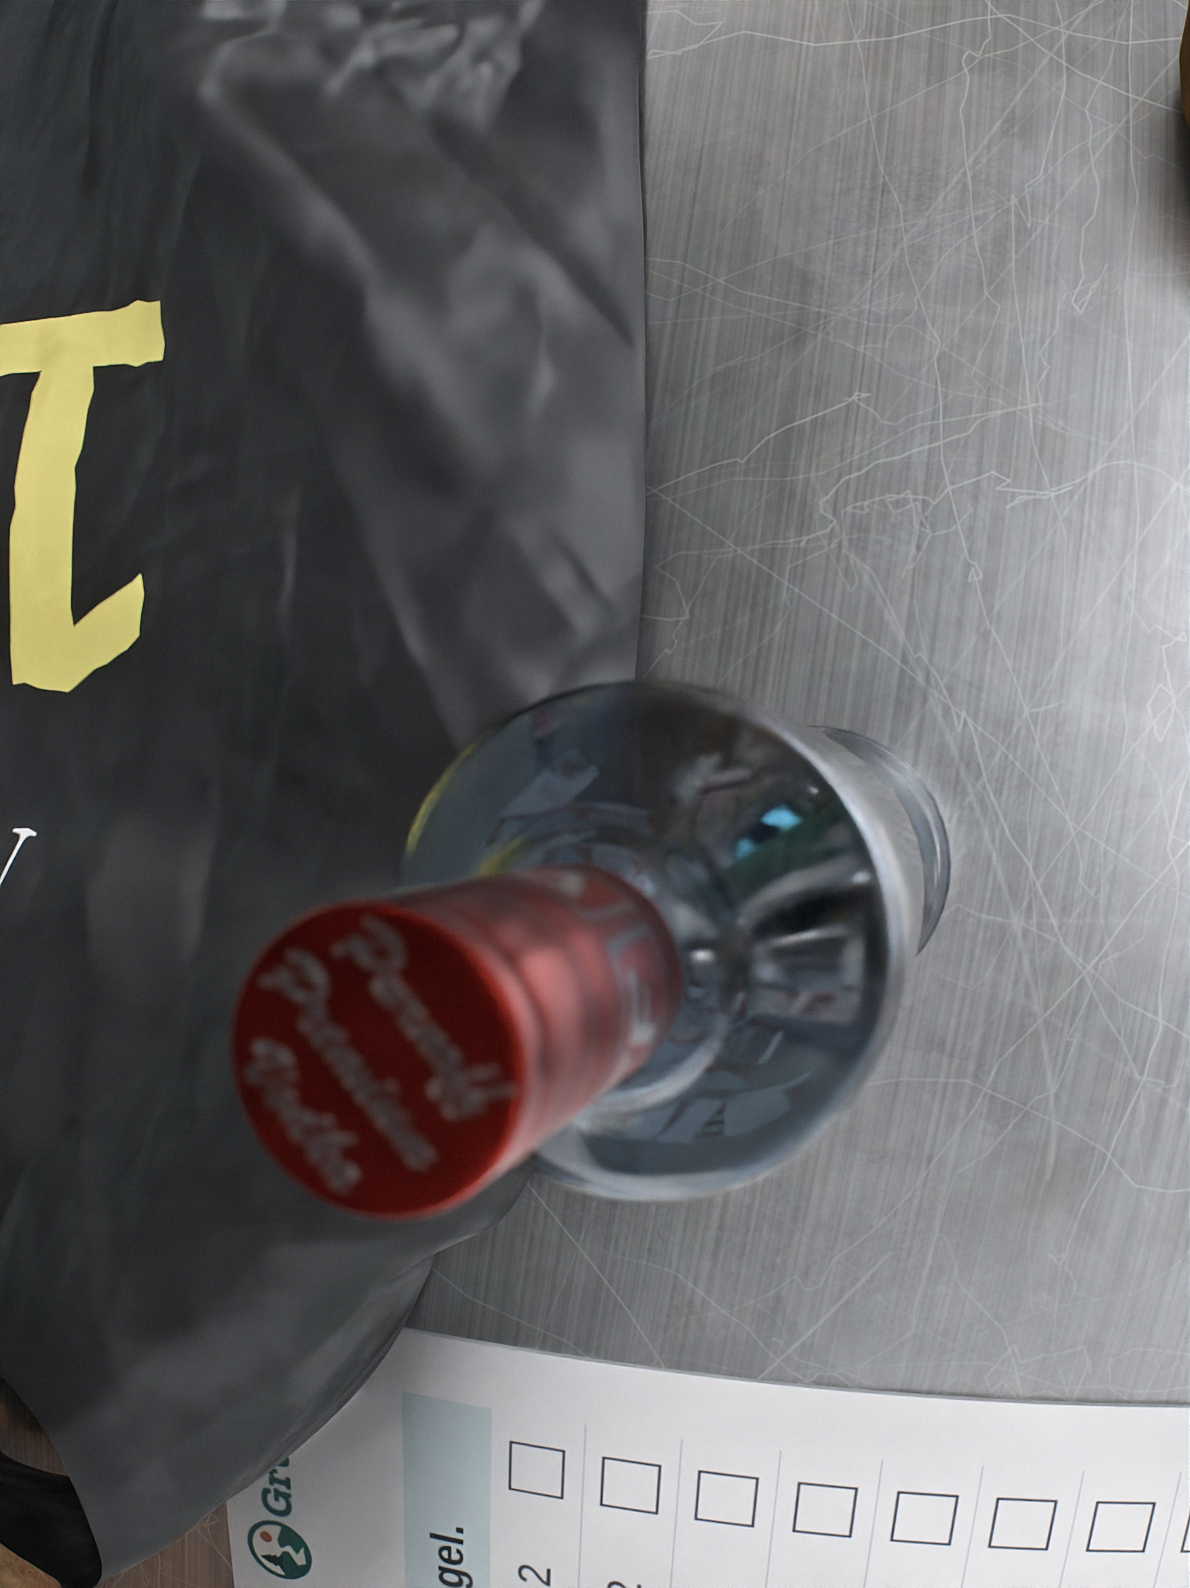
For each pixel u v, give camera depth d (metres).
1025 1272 0.200
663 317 0.214
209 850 0.233
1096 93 0.193
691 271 0.212
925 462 0.203
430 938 0.058
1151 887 0.194
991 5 0.197
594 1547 0.217
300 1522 0.234
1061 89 0.194
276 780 0.229
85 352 0.232
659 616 0.215
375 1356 0.221
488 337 0.204
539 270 0.209
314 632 0.216
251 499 0.218
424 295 0.202
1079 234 0.195
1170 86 0.189
